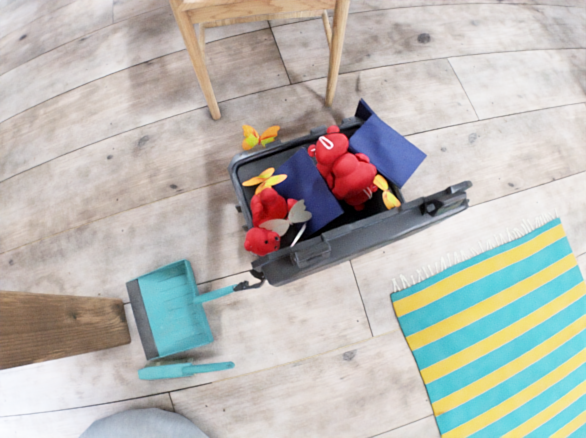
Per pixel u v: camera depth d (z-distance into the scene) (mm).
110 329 817
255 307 944
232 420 879
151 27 1149
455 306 937
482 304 938
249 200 879
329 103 1050
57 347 581
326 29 896
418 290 948
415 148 880
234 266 967
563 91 1110
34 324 534
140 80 1097
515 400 875
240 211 910
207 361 912
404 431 870
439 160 1036
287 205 861
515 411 868
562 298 938
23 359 475
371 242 535
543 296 940
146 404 883
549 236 980
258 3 665
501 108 1082
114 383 894
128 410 835
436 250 977
